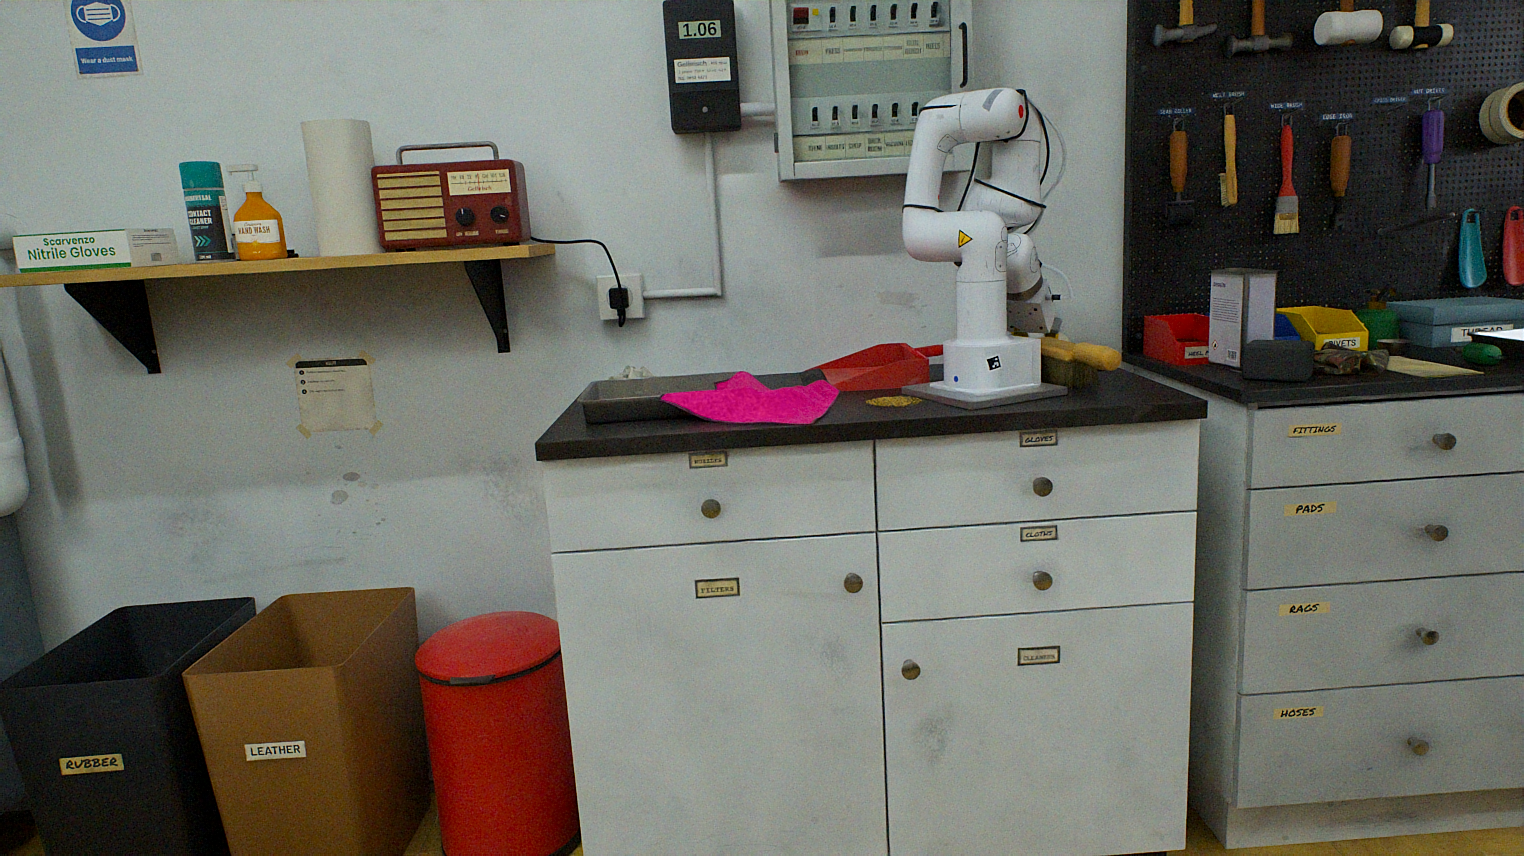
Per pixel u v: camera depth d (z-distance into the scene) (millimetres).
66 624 1984
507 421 1940
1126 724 1562
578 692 1510
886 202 1886
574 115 1829
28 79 1775
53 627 1984
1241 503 1559
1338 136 1848
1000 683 1538
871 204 1886
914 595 1502
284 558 1976
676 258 1890
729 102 1774
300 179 1831
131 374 1889
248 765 1627
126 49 1770
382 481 1953
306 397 1911
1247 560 1555
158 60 1778
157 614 1924
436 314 1892
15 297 1851
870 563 1488
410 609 1901
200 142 1810
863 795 1567
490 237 1700
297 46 1784
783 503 1463
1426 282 1934
